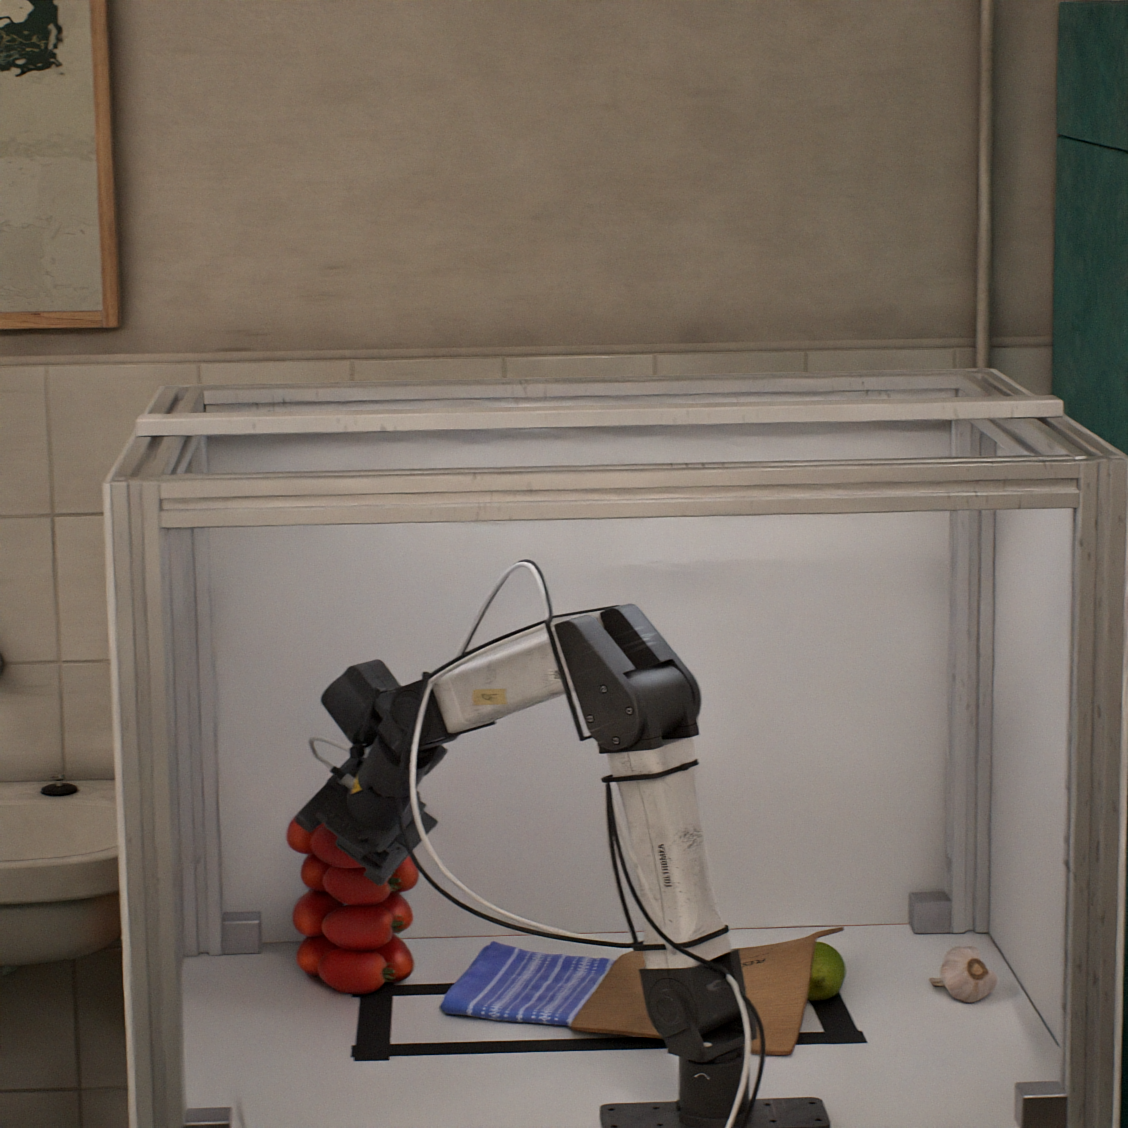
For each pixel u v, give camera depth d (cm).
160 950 255.2
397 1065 281.5
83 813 392.0
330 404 304.4
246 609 311.1
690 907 261.5
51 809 392.5
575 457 309.8
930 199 394.2
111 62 386.3
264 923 317.5
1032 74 391.7
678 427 309.8
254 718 313.3
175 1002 256.1
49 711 401.4
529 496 250.3
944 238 395.2
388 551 310.7
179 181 389.5
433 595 311.8
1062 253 385.9
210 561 309.2
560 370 395.8
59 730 401.9
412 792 267.9
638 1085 275.5
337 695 284.8
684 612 313.5
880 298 396.4
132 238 390.6
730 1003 263.5
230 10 385.7
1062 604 278.0
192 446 287.3
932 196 394.1
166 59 386.5
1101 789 257.3
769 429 310.3
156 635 250.0
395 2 386.4
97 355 393.3
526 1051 284.6
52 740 402.2
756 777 317.2
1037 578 288.9
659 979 262.8
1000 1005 295.4
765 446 310.6
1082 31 371.4
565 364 395.6
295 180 390.1
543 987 299.6
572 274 394.0
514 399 305.2
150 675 250.7
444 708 275.0
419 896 317.8
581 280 394.2
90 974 408.5
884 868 319.8
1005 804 307.2
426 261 392.8
